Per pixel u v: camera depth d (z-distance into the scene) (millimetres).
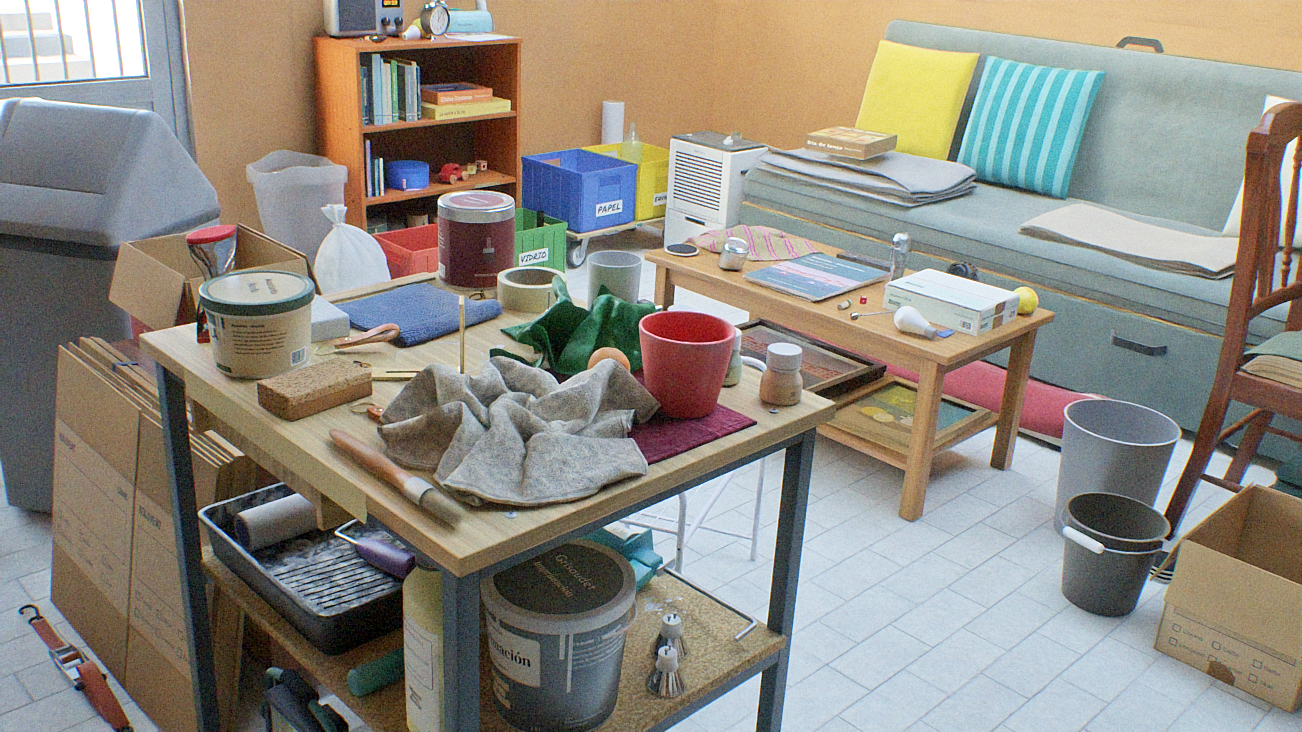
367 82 3730
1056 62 3858
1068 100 3734
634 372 1407
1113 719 2025
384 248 3806
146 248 2082
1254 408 2962
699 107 5233
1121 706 2060
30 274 2246
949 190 3725
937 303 2618
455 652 1073
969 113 4111
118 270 2045
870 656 2159
